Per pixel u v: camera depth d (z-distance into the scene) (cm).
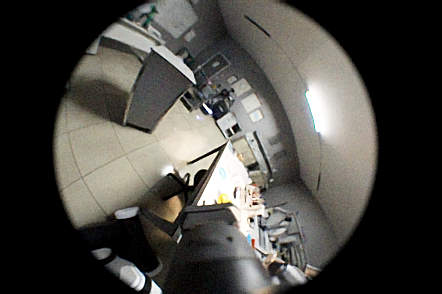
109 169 39.4
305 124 187.1
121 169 49.2
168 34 116.5
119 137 55.2
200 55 273.9
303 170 300.8
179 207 81.6
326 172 133.4
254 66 242.7
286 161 358.0
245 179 93.0
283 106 273.4
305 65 73.0
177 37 143.6
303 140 234.4
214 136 269.9
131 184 52.2
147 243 27.6
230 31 163.1
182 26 106.6
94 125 32.4
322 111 98.8
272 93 269.4
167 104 64.7
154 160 83.6
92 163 27.2
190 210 11.9
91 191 20.1
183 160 122.8
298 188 314.1
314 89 91.0
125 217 27.5
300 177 354.5
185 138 148.4
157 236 44.6
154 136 95.1
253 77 266.5
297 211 226.5
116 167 45.6
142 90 43.4
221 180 48.4
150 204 58.2
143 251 21.6
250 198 55.9
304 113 169.0
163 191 76.5
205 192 33.3
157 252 33.9
